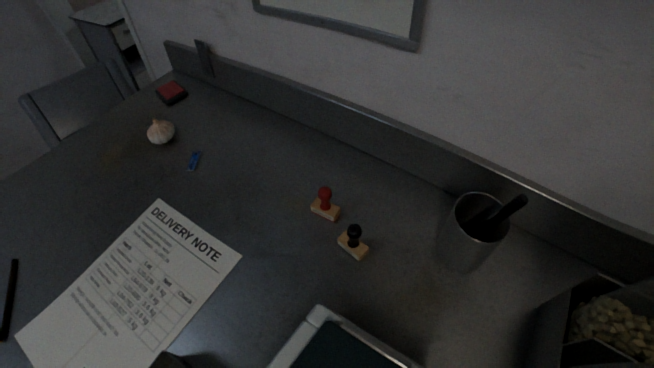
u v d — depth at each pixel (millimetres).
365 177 536
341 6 410
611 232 349
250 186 533
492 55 334
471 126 419
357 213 489
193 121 662
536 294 380
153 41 838
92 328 370
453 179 480
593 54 265
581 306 297
